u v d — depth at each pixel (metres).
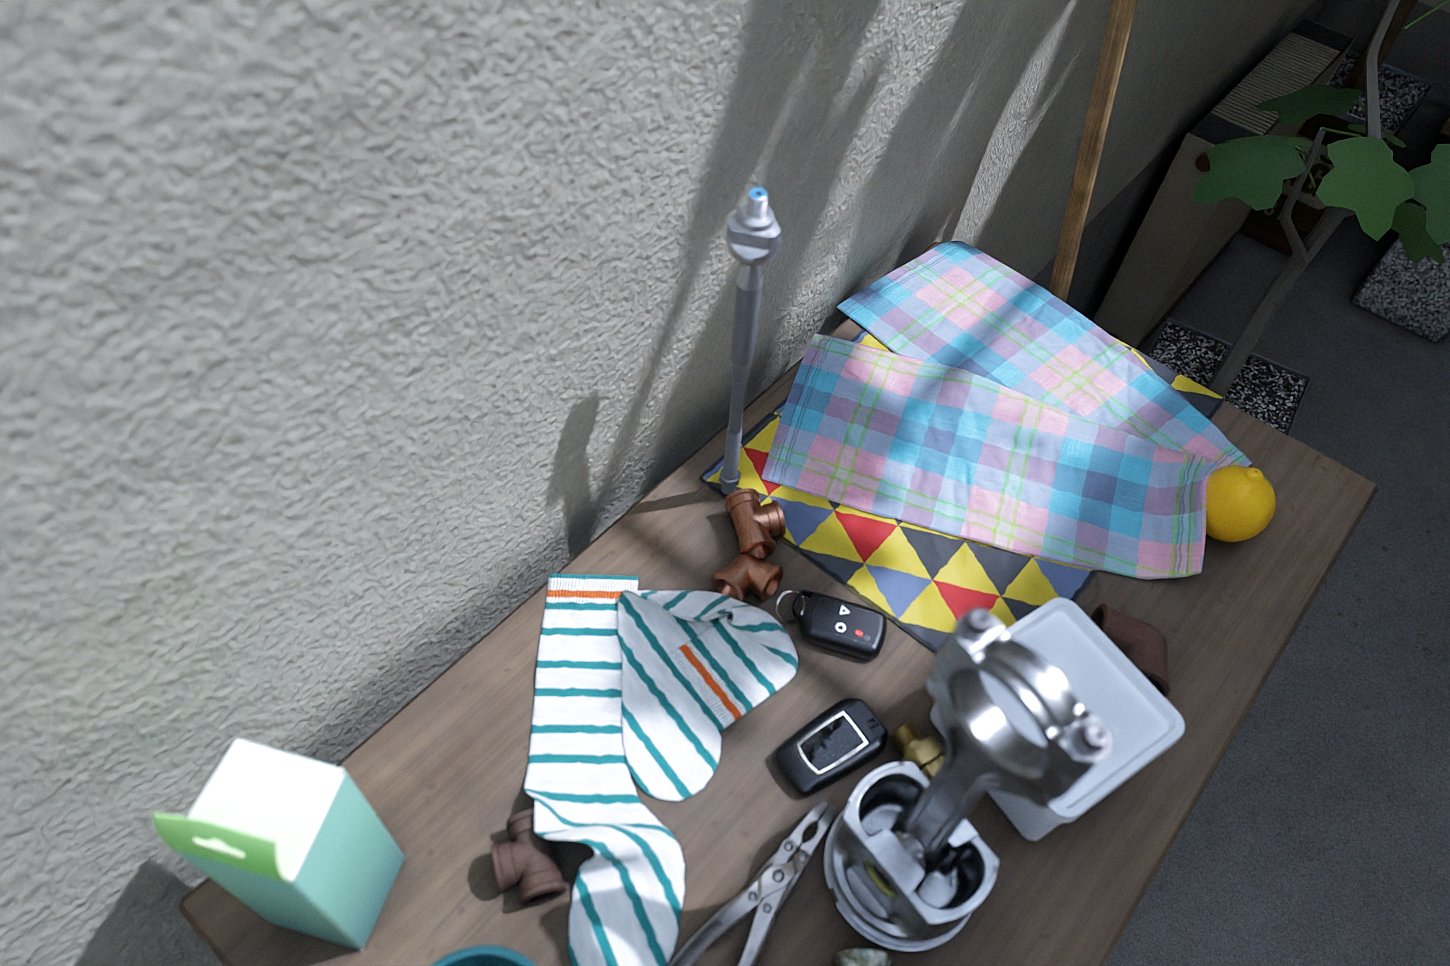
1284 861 1.504
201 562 0.507
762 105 0.672
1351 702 1.663
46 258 0.363
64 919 0.586
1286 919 1.456
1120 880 0.666
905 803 0.645
